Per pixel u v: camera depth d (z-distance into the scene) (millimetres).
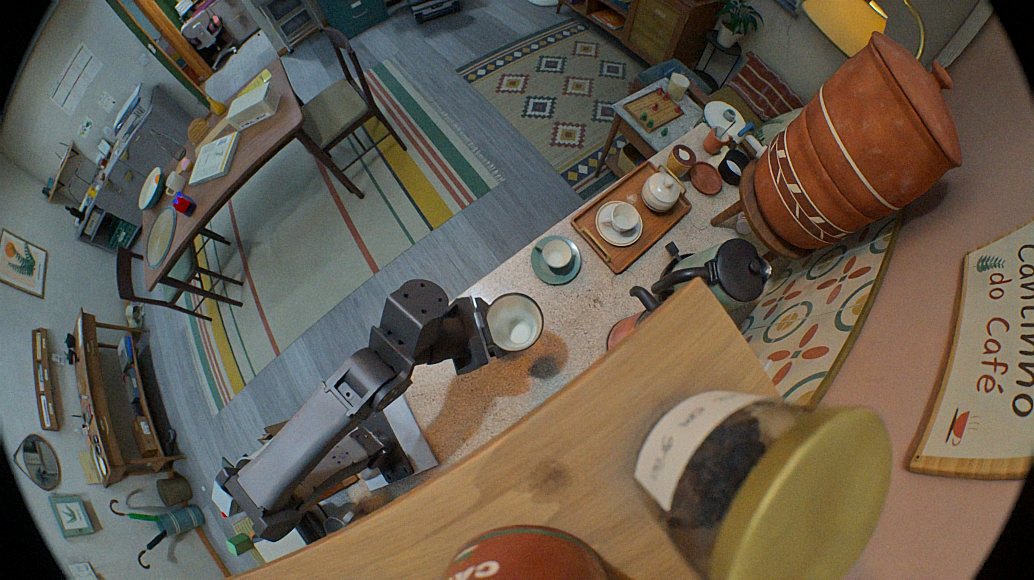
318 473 393
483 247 1695
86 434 626
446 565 152
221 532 1266
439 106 1927
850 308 341
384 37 2156
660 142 1164
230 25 2079
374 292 1656
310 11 2020
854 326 303
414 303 361
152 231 982
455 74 1994
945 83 112
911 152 202
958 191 176
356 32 2169
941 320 150
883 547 71
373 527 158
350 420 316
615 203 766
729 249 522
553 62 1993
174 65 1454
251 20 2247
